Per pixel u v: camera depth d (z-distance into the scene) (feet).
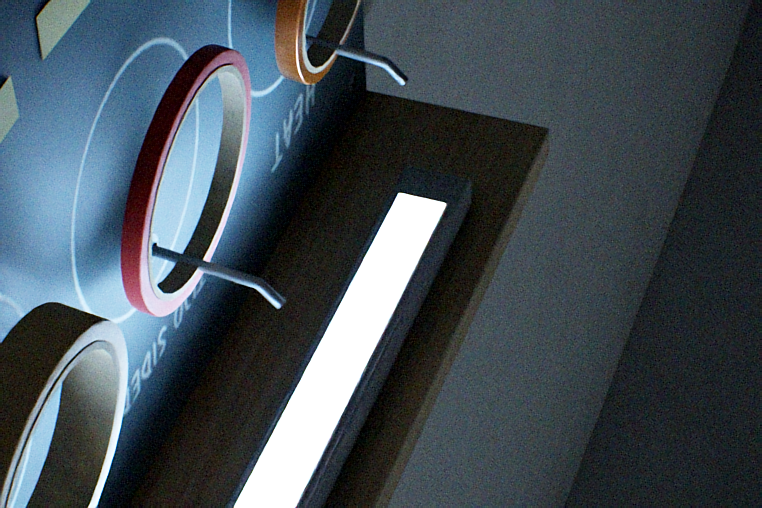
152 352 2.452
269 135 2.685
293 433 2.485
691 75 6.667
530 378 5.111
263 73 2.612
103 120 2.170
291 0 2.422
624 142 5.691
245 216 2.664
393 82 3.392
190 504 2.487
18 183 2.007
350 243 2.815
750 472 6.134
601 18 4.989
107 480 2.400
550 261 5.028
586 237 5.437
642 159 6.059
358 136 2.979
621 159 5.703
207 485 2.508
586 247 5.469
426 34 3.520
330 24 2.666
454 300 2.729
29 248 2.063
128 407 2.415
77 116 2.105
